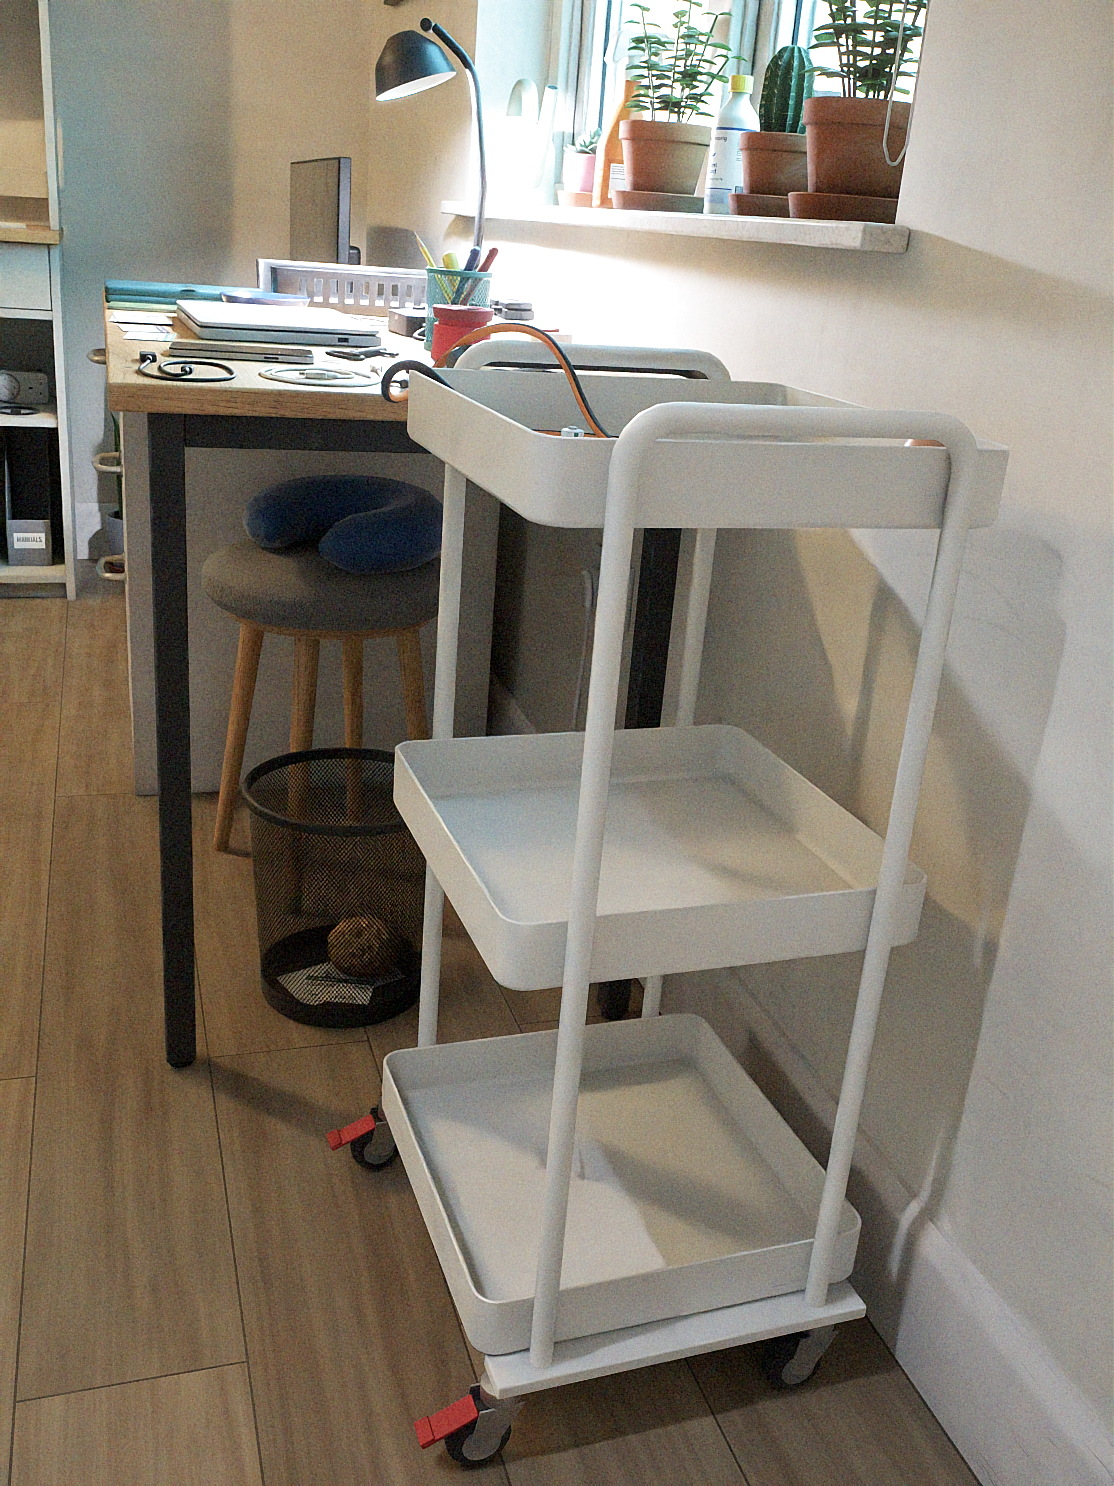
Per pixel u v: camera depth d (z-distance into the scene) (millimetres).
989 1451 1063
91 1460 1031
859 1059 1036
